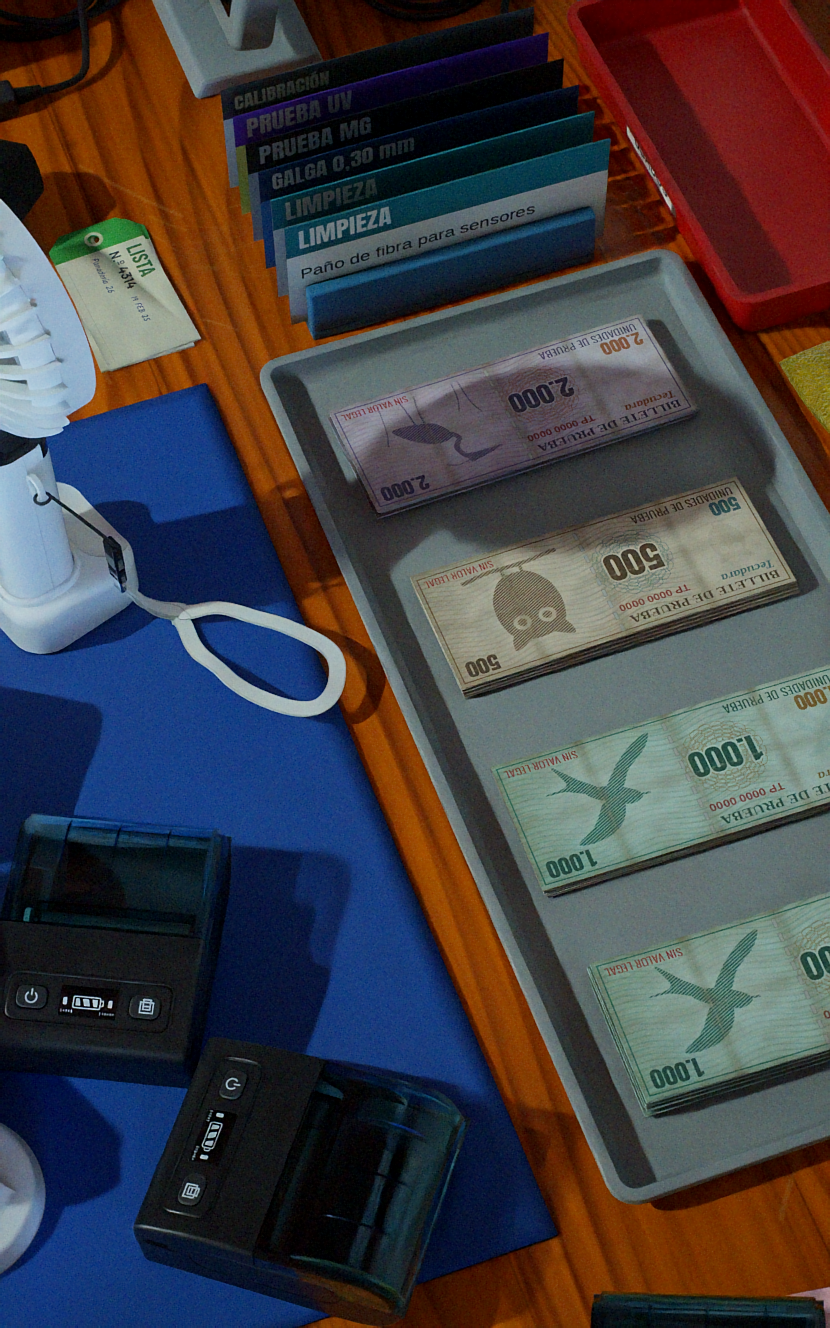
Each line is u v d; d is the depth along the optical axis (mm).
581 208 1212
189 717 1093
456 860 1052
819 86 1267
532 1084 995
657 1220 962
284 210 1174
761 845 1048
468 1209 965
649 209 1251
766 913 1016
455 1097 991
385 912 1037
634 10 1302
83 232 1253
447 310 1200
